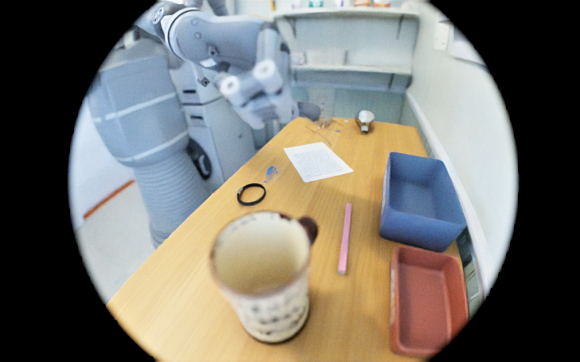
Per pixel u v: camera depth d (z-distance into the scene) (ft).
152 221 3.947
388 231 1.122
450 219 1.096
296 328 0.742
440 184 1.372
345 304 0.890
